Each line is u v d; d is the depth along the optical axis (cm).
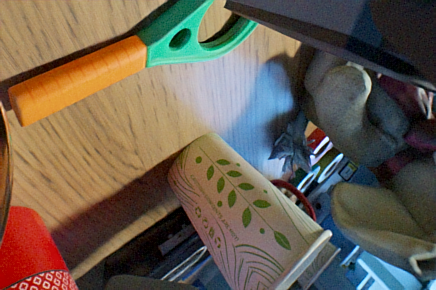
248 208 27.8
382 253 30.0
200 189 29.5
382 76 37.4
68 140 21.5
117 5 18.5
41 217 22.9
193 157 31.0
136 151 26.9
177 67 24.7
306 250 25.4
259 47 30.7
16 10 15.2
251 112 37.0
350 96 32.6
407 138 36.0
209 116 31.5
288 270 24.6
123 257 33.2
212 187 29.2
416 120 36.7
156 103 25.3
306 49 37.5
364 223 33.8
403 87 36.9
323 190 186.6
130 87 22.6
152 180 30.9
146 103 24.6
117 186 27.8
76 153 22.6
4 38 15.5
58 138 20.9
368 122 36.1
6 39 15.6
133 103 23.6
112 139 24.2
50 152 21.1
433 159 35.9
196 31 21.9
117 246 33.4
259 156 45.9
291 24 5.3
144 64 20.0
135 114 24.4
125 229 32.6
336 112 34.0
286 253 25.5
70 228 26.7
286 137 46.6
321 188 179.2
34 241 20.1
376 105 37.4
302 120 46.0
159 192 33.0
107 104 22.0
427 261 29.9
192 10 20.5
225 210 28.1
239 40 25.6
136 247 34.1
